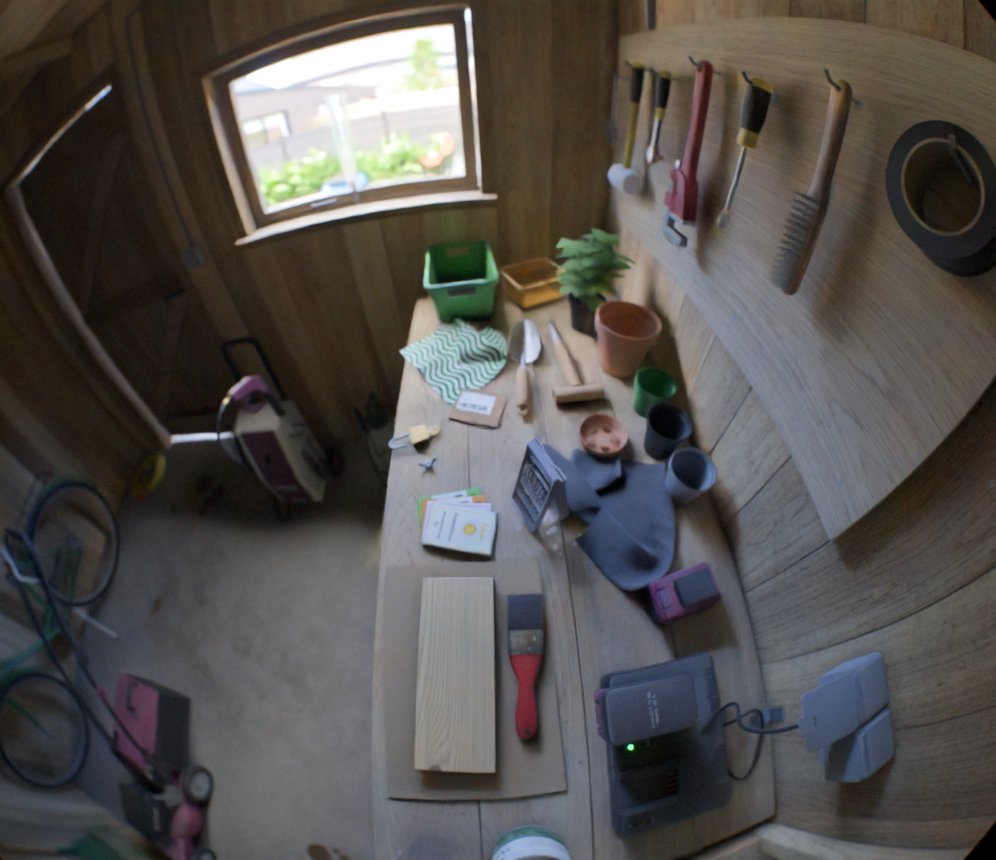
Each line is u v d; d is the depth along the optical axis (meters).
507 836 0.275
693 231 0.541
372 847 0.666
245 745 0.888
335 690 1.095
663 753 0.315
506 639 0.487
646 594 0.505
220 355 1.486
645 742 0.331
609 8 0.516
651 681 0.335
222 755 0.834
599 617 0.500
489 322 0.988
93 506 1.383
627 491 0.633
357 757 0.922
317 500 1.577
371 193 1.018
